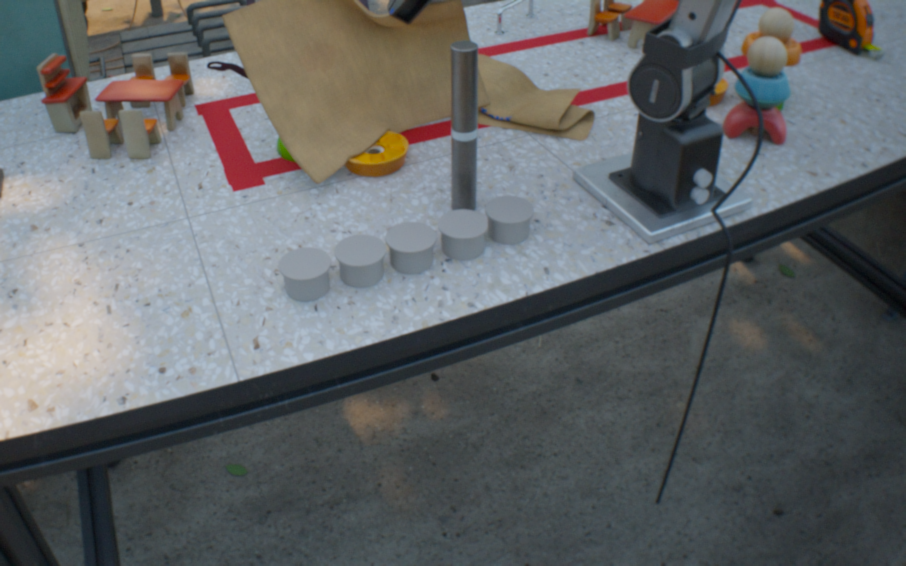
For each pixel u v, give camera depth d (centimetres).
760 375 150.5
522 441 145.7
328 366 62.8
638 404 149.4
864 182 76.7
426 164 87.5
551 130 91.0
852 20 101.6
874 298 163.9
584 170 80.6
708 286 178.1
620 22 120.7
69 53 127.5
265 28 84.5
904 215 189.9
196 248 77.3
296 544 130.6
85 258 77.4
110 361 63.7
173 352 64.2
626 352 163.0
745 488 126.8
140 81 103.0
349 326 65.1
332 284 70.3
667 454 137.2
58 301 71.5
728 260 67.7
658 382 153.8
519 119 92.3
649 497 129.4
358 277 68.9
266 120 101.1
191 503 140.3
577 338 168.9
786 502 122.0
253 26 83.8
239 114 103.4
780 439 134.9
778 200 73.7
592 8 114.0
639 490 131.2
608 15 114.0
